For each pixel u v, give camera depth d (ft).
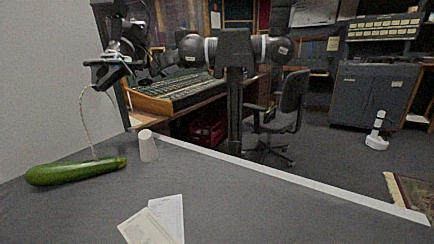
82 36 1.715
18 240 0.997
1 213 1.170
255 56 2.074
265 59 2.090
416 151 6.795
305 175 5.815
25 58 1.428
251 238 0.958
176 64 2.240
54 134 1.667
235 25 11.099
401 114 7.186
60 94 1.653
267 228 1.006
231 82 2.304
